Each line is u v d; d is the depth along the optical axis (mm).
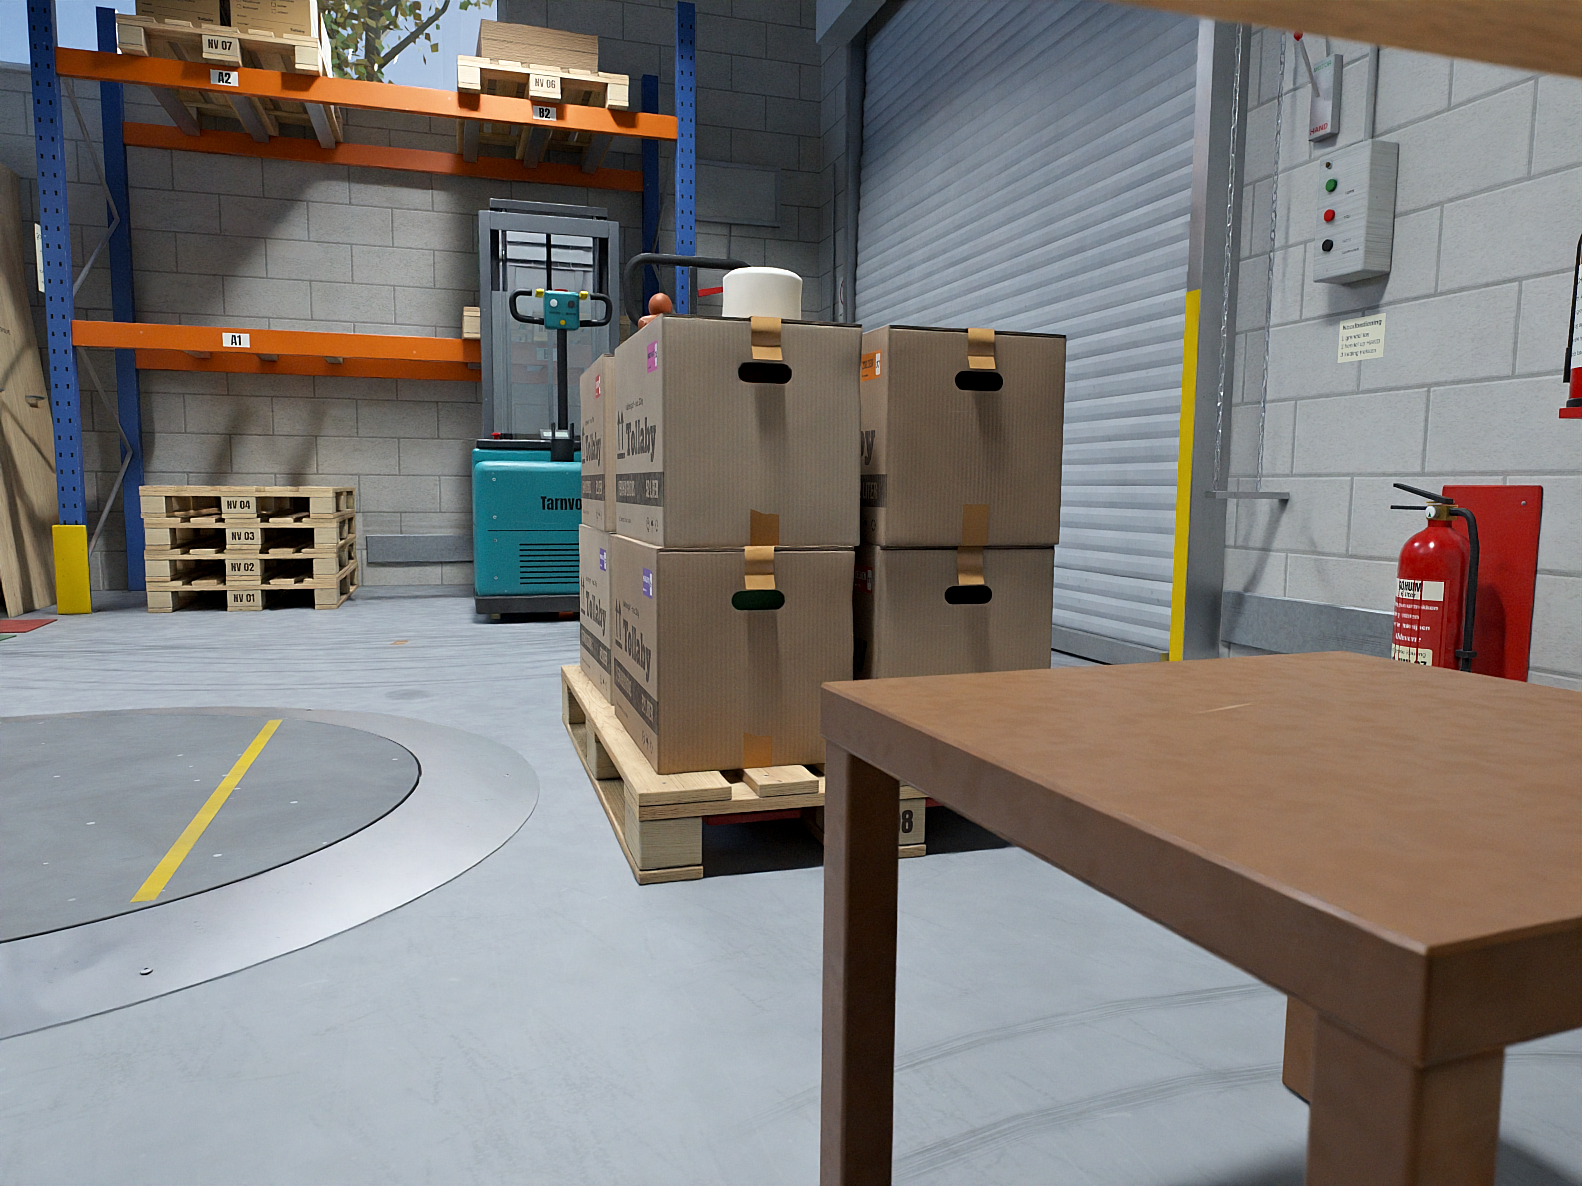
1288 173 3074
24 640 4078
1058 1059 1153
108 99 5597
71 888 1527
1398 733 706
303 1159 970
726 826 1931
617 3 6424
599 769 2139
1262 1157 987
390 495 6333
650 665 1756
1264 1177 958
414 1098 1068
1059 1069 1133
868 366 1843
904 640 1841
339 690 3159
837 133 6574
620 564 2043
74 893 1509
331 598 5171
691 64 5466
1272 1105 1070
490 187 6320
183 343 4931
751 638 1747
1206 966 1382
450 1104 1058
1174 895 491
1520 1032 394
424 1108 1051
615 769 2149
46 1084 1086
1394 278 2739
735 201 6720
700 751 1741
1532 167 2385
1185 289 3387
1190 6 255
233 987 1298
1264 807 538
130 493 5814
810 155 6867
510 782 2168
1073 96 4008
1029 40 4330
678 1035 1195
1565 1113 1062
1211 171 3208
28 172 5639
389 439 6299
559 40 5458
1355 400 2865
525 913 1531
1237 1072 1131
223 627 4496
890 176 5707
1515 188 2424
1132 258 3662
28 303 5474
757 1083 1101
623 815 1917
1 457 4871
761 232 6825
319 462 6200
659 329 1677
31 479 5184
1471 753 654
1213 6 255
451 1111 1046
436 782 2103
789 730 1782
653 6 6487
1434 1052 378
